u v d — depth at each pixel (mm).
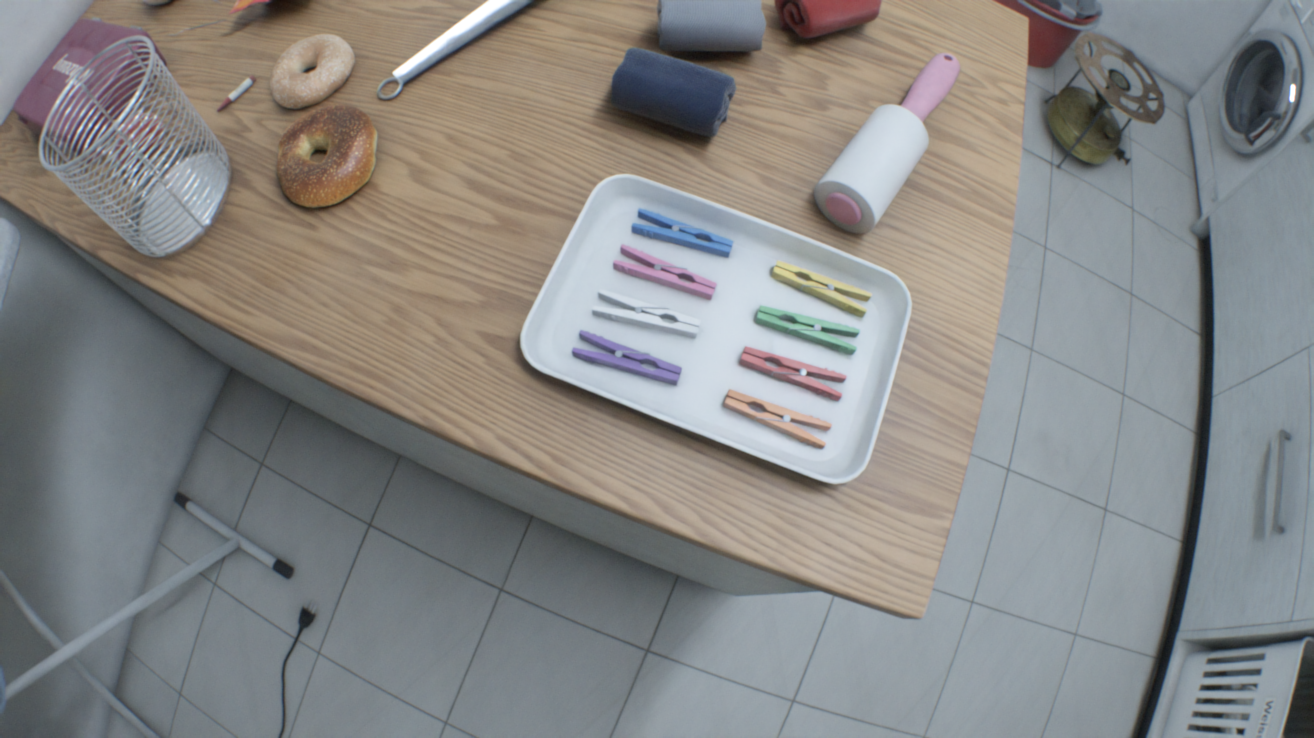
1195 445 1407
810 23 538
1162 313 1522
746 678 1239
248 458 1332
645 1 588
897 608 429
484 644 1243
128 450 1099
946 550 1324
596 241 500
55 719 895
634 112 519
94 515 1020
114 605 1115
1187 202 1655
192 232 501
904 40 588
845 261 484
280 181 495
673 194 494
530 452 455
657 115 510
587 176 522
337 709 1179
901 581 434
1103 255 1566
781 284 494
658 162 528
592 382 465
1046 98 1732
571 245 480
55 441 875
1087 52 1829
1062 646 1255
